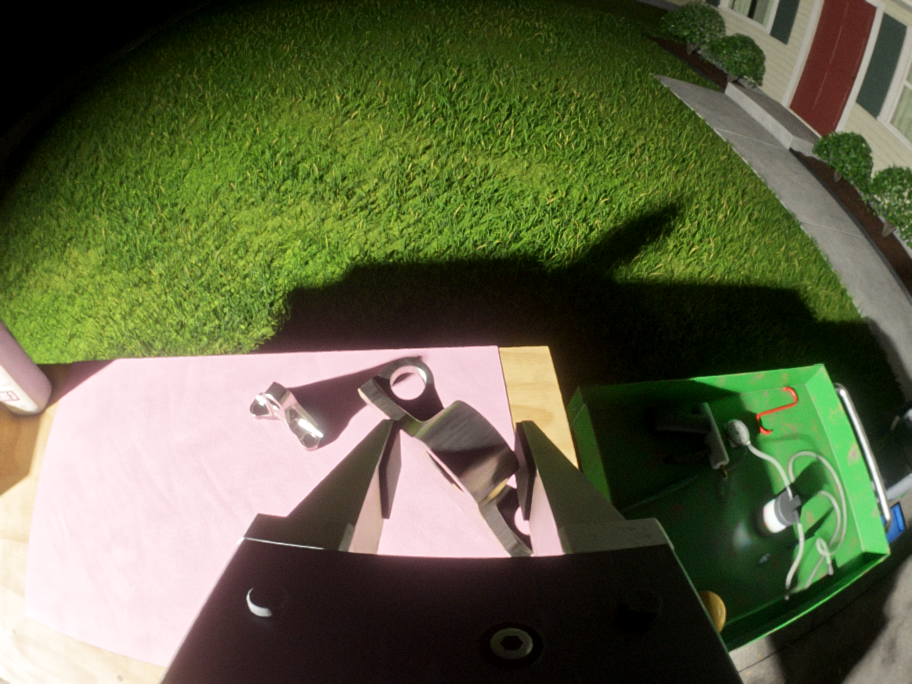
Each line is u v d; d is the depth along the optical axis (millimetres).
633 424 738
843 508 632
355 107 2625
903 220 2223
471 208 2023
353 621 53
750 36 4164
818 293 1917
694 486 670
